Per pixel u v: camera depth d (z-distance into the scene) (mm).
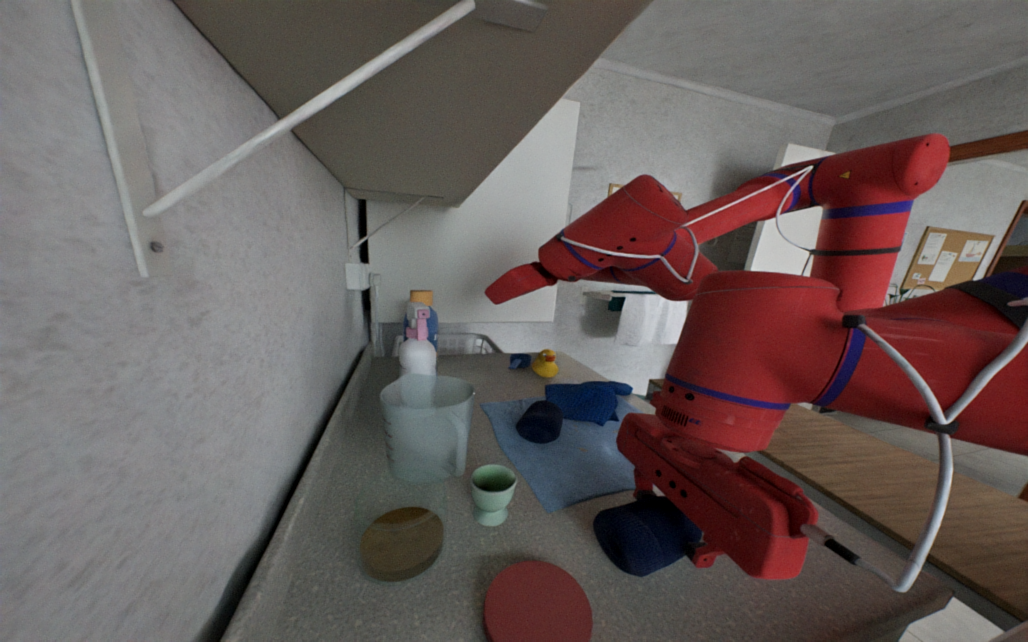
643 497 364
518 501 384
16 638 108
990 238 2668
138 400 157
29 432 112
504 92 258
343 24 191
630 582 291
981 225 2601
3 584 105
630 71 1499
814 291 248
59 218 122
